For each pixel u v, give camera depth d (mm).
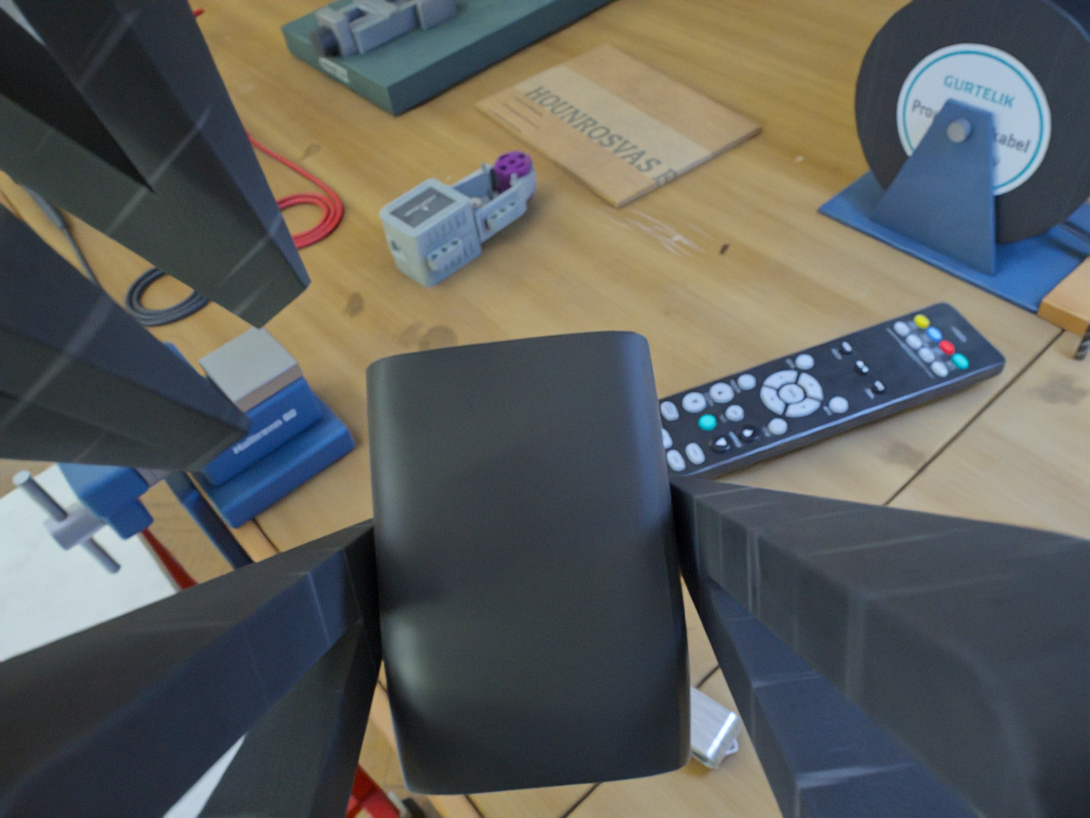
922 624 51
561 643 95
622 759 93
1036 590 53
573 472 98
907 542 68
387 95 639
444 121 645
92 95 82
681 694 96
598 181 561
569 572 96
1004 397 412
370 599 107
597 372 100
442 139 628
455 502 98
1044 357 425
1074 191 404
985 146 419
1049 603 51
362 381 475
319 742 90
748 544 81
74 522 387
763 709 86
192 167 86
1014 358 427
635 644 95
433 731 95
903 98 446
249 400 398
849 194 521
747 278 489
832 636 64
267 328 514
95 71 80
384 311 511
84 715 55
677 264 505
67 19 77
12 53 87
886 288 470
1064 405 404
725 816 307
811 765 81
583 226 540
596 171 569
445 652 95
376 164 618
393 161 617
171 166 86
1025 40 382
